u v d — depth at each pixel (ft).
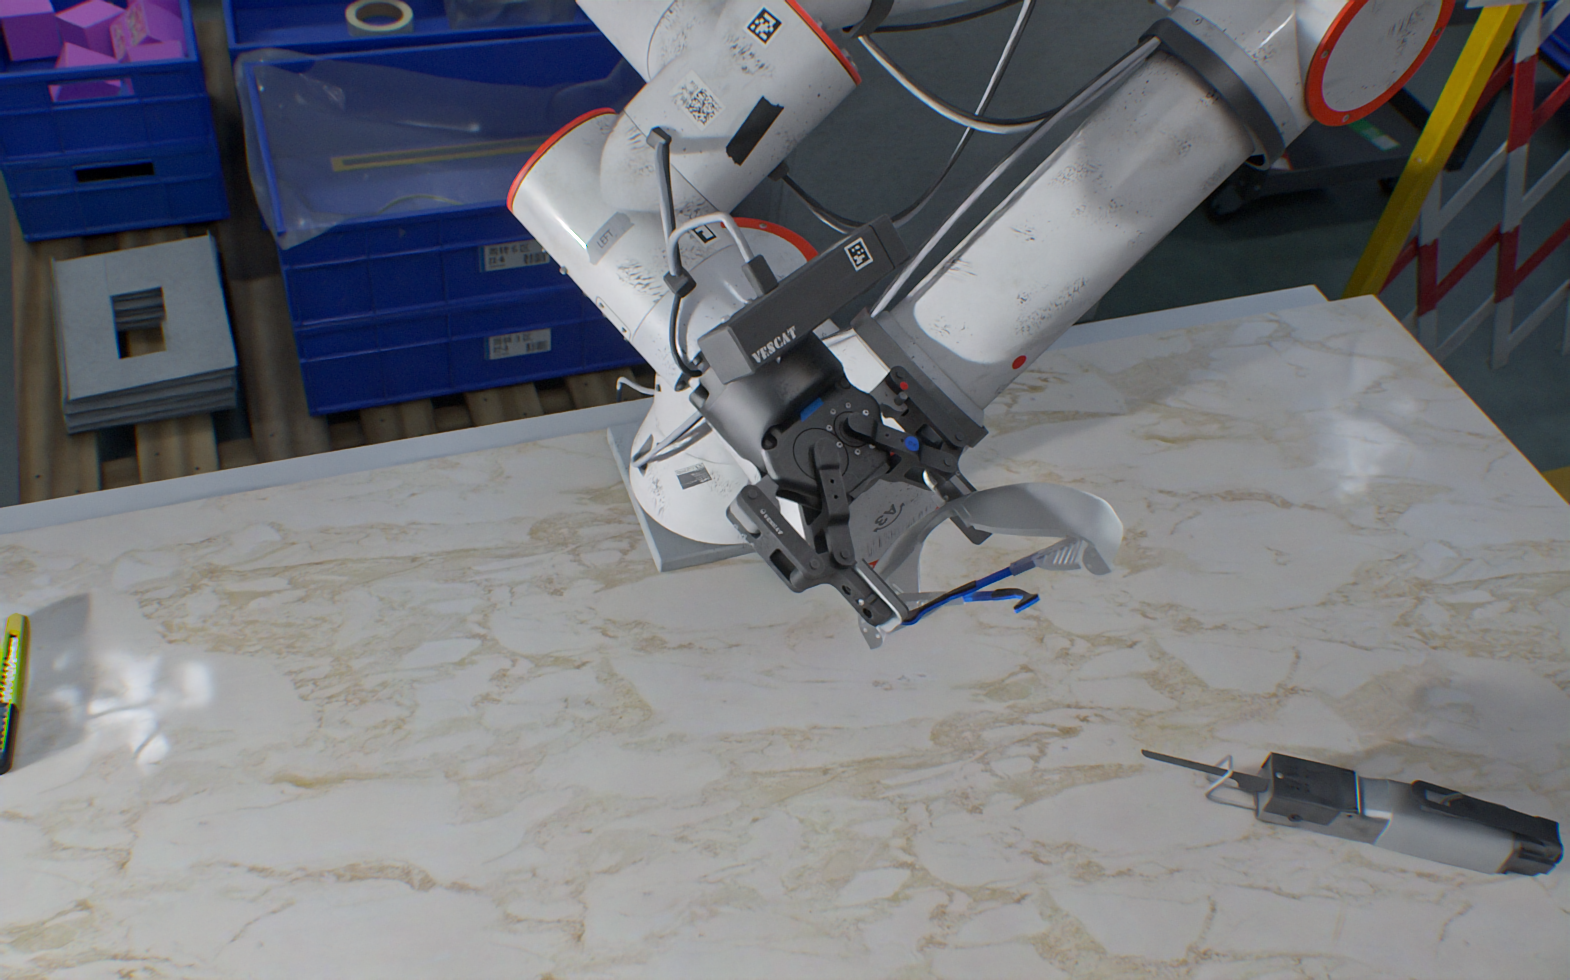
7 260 8.009
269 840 3.103
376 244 6.269
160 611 3.470
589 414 4.090
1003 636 3.700
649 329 2.525
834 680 3.549
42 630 3.397
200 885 3.019
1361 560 4.021
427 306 6.570
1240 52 2.920
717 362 2.307
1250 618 3.832
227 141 8.196
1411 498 4.212
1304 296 4.831
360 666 3.426
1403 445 4.365
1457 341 7.649
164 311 7.082
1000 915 3.172
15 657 3.307
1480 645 3.857
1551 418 8.546
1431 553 4.069
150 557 3.574
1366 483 4.234
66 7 7.896
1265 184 9.064
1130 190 3.013
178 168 7.425
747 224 3.519
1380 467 4.287
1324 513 4.130
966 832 3.303
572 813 3.226
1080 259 3.049
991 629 3.711
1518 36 6.076
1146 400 4.375
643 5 2.603
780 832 3.251
